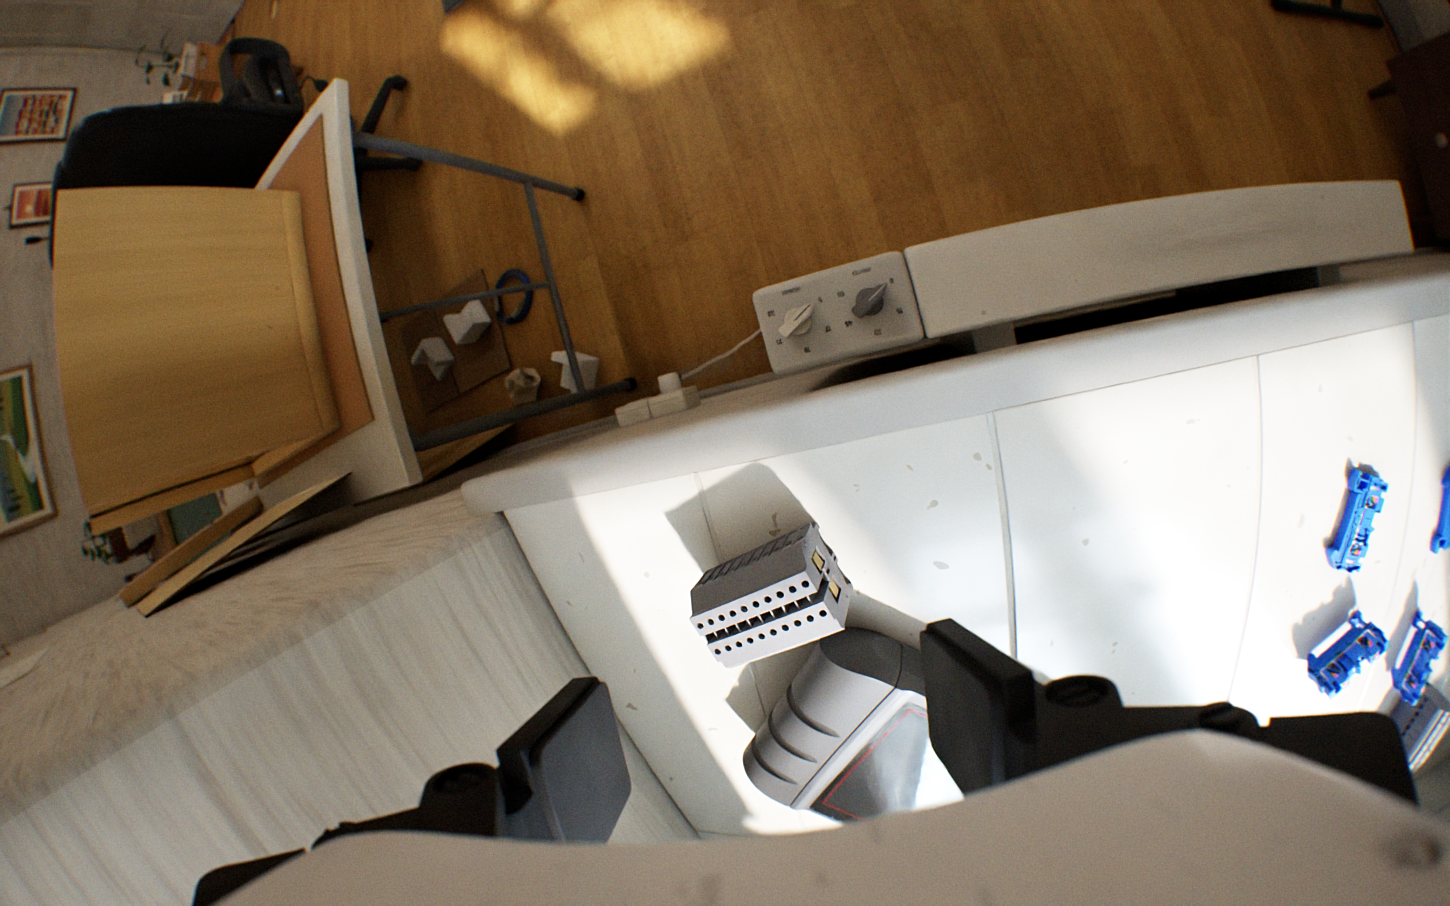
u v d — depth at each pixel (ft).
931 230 2.883
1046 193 2.539
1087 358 0.581
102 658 0.555
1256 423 0.487
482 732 0.776
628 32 3.119
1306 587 0.480
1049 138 2.417
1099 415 0.591
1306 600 0.482
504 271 4.055
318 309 1.745
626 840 0.928
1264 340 0.455
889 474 0.725
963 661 0.248
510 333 4.191
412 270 4.451
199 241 1.212
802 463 0.768
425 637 0.761
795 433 0.761
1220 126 1.851
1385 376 0.342
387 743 0.616
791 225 3.184
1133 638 0.635
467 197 4.004
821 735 0.738
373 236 4.565
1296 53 1.259
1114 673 0.659
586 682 0.327
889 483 0.729
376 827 0.174
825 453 0.752
